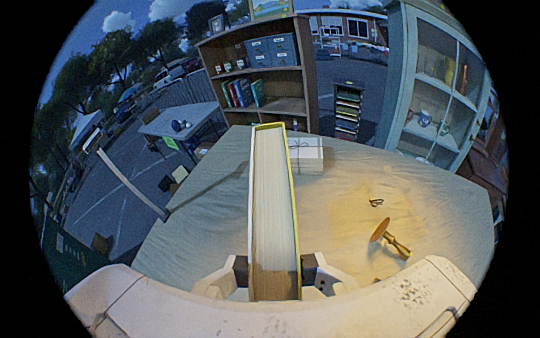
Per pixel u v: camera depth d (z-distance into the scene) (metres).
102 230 1.592
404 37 0.268
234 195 0.604
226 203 0.586
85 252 0.666
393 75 0.530
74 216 2.299
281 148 0.136
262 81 1.172
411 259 0.279
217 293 0.056
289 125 1.416
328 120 2.136
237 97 1.183
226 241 0.483
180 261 0.447
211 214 0.565
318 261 0.081
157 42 14.480
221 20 0.703
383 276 0.289
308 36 0.670
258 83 1.037
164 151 2.626
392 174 0.499
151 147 2.714
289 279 0.078
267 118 1.244
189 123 1.245
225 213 0.558
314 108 1.032
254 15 0.635
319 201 0.514
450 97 0.274
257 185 0.119
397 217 0.390
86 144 0.224
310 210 0.500
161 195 1.841
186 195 0.655
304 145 0.566
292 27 0.712
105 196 2.292
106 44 6.365
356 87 0.633
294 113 0.992
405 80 0.414
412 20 0.172
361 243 0.382
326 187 0.543
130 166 2.741
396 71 0.471
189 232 0.526
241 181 0.644
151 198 1.848
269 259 0.087
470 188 0.261
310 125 1.015
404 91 0.454
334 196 0.512
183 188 0.689
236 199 0.590
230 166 0.716
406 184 0.451
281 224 0.099
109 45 6.789
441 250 0.229
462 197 0.277
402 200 0.419
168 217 0.588
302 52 0.645
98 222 1.758
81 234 1.591
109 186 2.520
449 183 0.356
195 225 0.544
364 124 1.940
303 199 0.533
